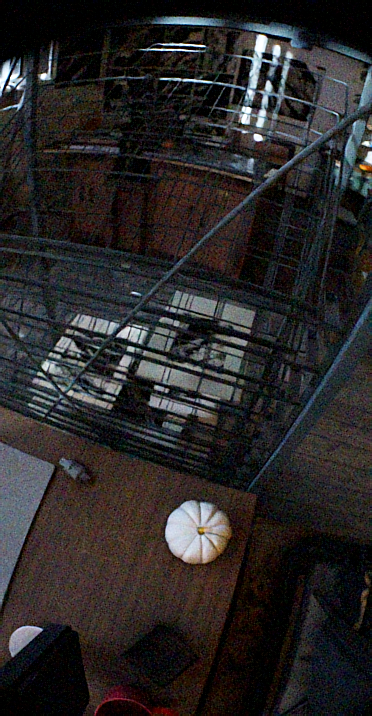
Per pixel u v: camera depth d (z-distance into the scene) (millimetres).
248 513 585
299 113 3212
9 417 630
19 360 1832
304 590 566
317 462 1693
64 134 2807
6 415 631
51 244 442
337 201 426
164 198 2119
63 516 531
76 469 561
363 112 194
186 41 2619
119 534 530
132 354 562
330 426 1847
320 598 537
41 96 2147
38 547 486
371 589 554
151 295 431
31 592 433
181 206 2126
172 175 1963
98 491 572
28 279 493
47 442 613
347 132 3207
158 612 454
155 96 3431
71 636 64
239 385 552
